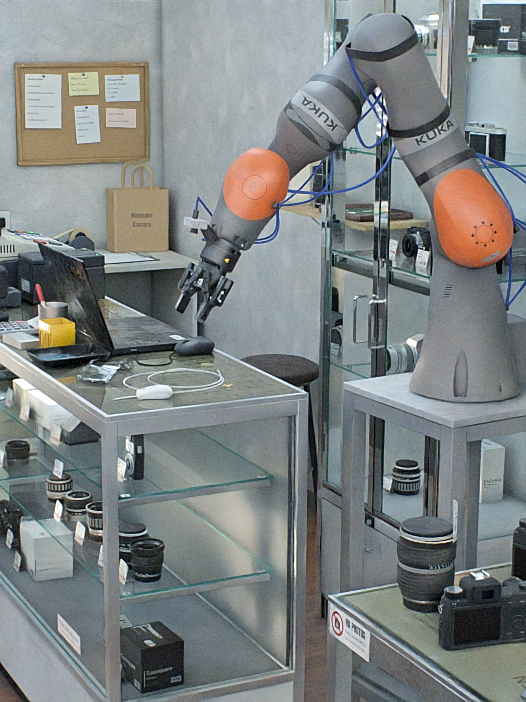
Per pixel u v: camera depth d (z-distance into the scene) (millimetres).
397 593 2030
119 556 3181
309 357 5156
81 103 5971
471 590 1833
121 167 6110
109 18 5962
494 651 1846
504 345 3182
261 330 5479
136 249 6021
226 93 5564
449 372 3154
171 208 6139
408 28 2988
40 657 3482
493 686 1750
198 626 3474
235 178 3017
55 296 4034
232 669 3247
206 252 3040
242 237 3026
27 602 3603
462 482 3049
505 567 2129
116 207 5955
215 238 3034
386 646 1889
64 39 5897
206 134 5759
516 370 3241
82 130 5993
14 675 3702
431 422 3066
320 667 3961
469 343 3144
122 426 2935
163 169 6178
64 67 5911
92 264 4063
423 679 1814
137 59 6048
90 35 5941
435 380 3169
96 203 6093
